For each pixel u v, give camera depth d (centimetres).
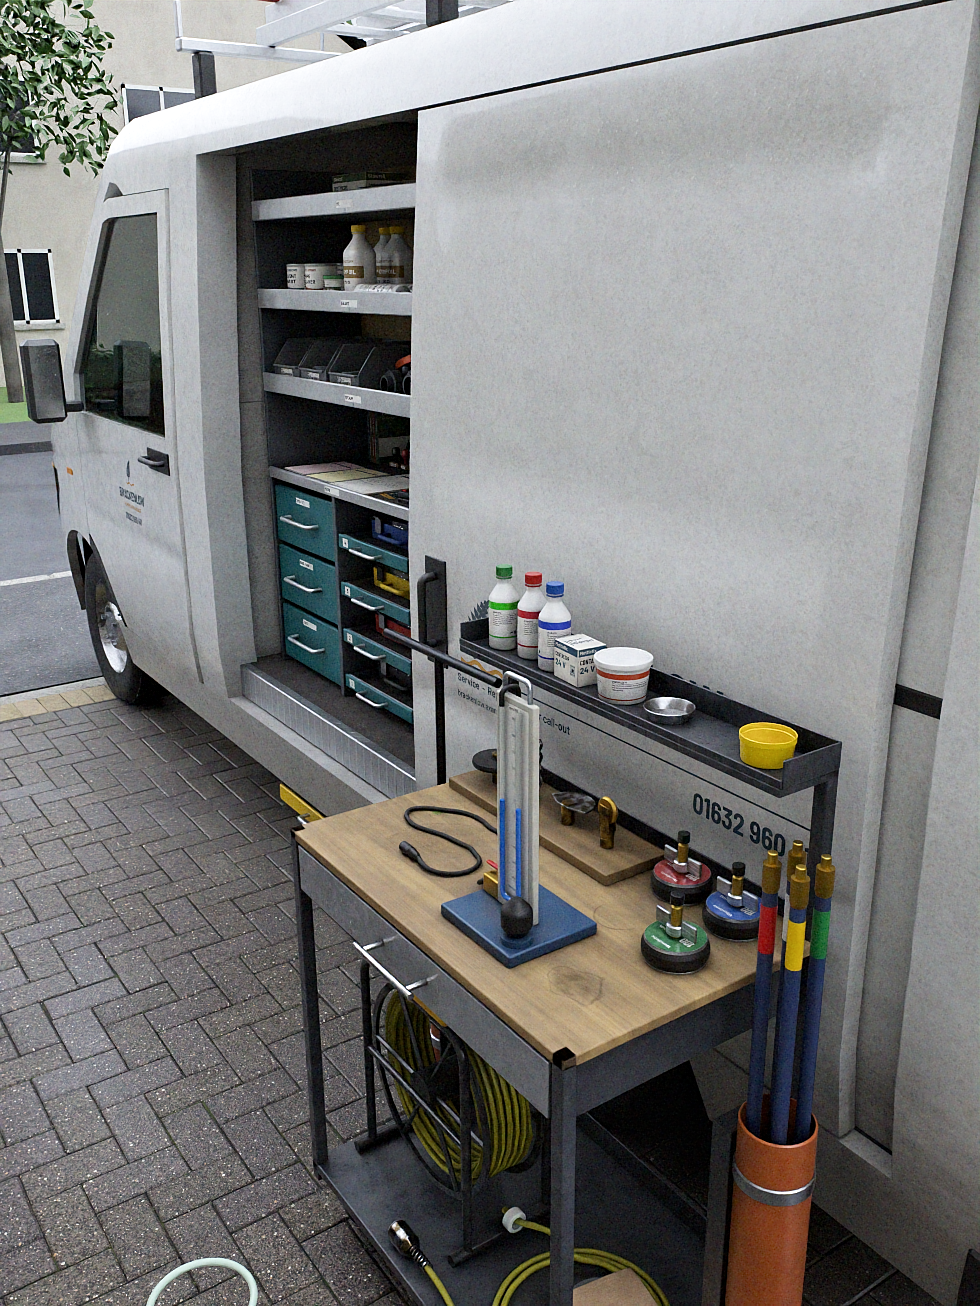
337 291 305.6
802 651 171.1
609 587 205.2
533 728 161.3
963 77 139.6
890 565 156.6
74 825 399.0
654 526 194.6
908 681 162.3
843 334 158.6
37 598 673.8
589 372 202.9
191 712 499.7
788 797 178.5
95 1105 265.4
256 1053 282.5
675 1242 207.9
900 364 151.1
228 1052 283.0
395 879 188.4
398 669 343.5
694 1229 209.7
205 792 423.2
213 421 352.5
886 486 155.4
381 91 247.1
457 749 258.9
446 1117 226.9
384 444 370.5
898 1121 172.8
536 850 167.4
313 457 369.5
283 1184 242.2
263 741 362.7
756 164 167.5
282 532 365.5
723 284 175.2
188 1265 162.0
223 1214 234.6
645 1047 156.0
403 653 325.4
